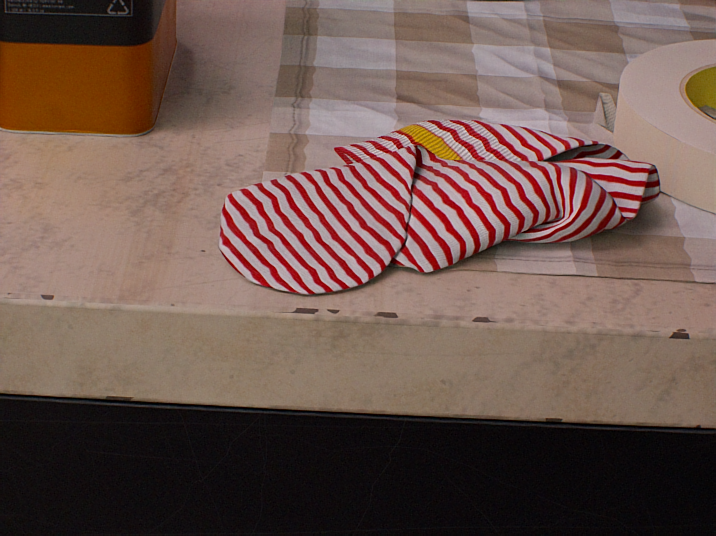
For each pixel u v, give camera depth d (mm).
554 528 626
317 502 621
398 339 587
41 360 594
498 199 620
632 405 599
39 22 668
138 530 629
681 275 615
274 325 586
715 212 657
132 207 641
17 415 606
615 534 627
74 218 632
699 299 603
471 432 606
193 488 619
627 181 639
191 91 733
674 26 825
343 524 626
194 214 639
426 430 605
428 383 596
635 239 637
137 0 665
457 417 603
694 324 588
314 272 601
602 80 763
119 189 653
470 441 607
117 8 665
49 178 659
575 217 618
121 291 589
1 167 665
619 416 601
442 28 806
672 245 634
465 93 743
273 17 810
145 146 686
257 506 623
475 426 604
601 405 599
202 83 741
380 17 814
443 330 585
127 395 601
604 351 588
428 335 587
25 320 586
